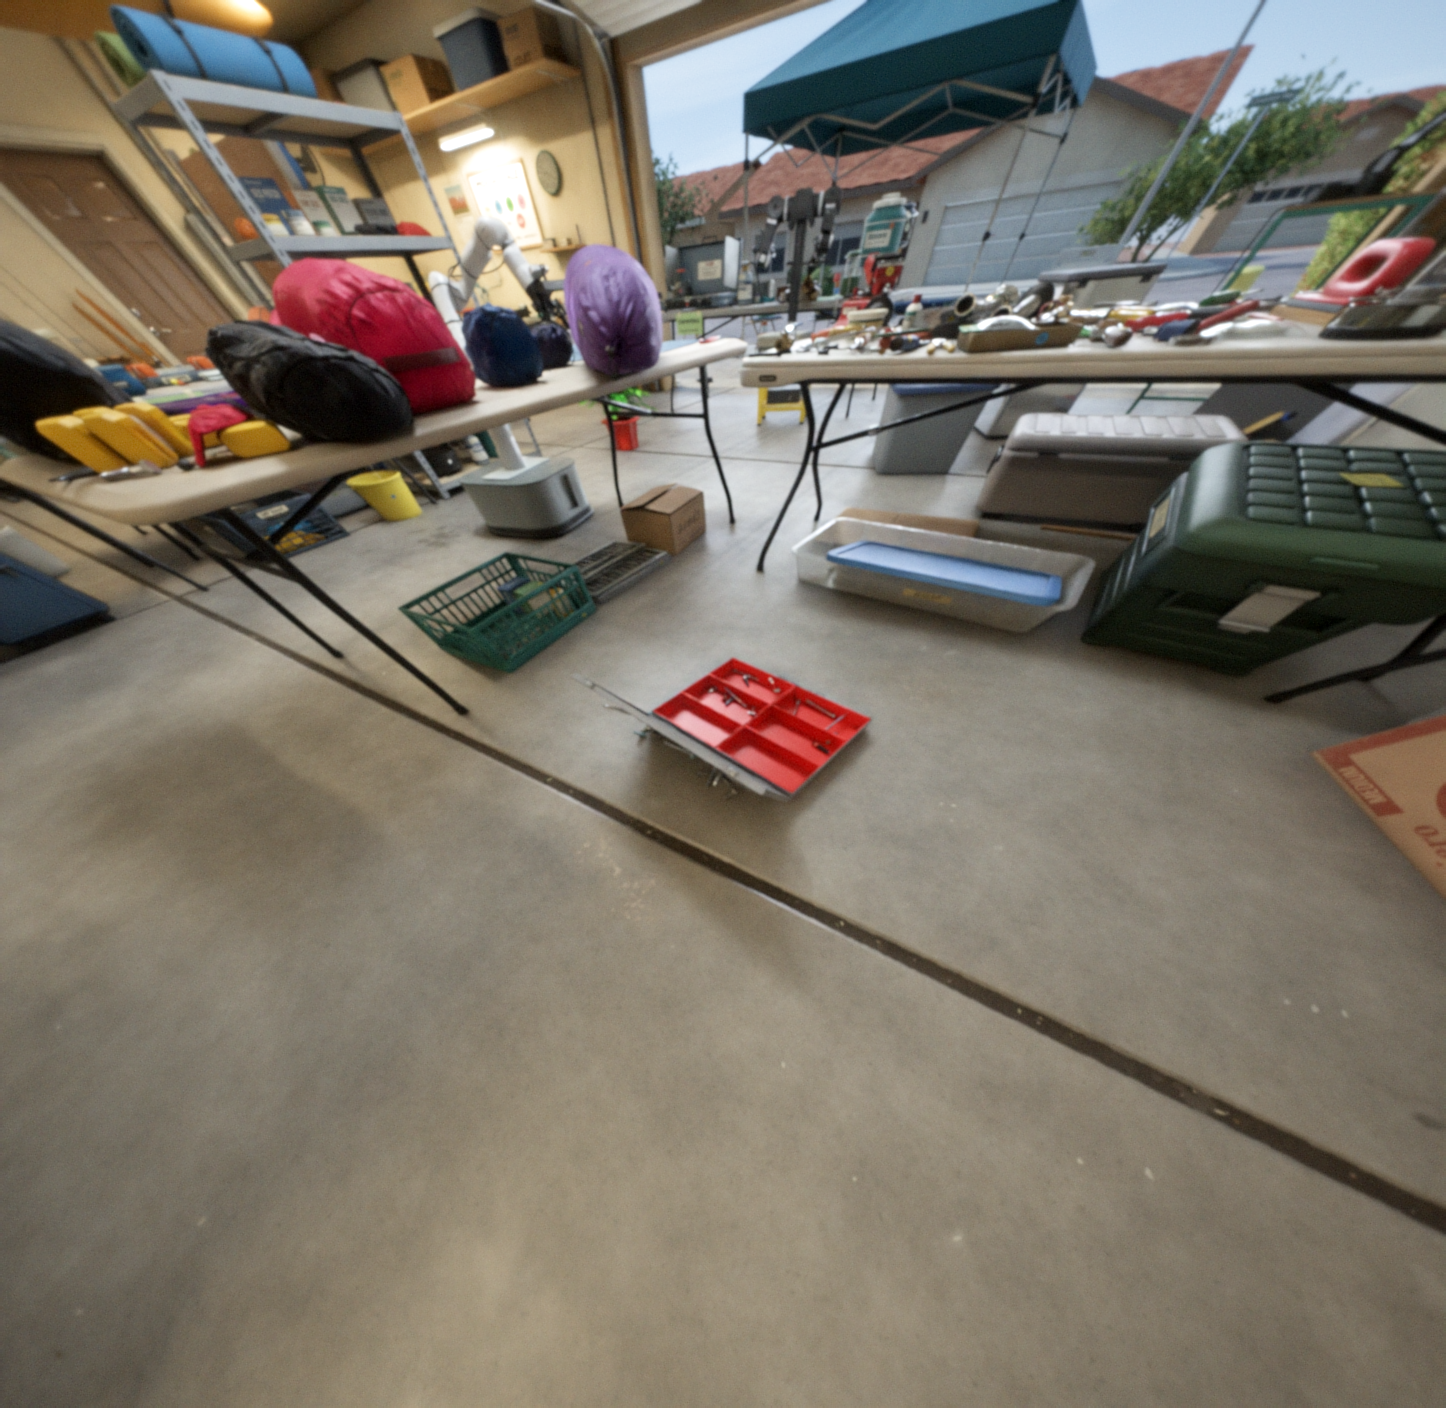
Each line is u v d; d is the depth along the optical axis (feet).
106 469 1.905
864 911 2.345
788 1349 1.407
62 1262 1.661
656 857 2.660
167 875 2.829
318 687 4.171
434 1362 1.440
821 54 10.312
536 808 2.984
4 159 9.224
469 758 3.363
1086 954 2.126
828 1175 1.671
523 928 2.418
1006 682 3.510
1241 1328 1.372
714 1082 1.891
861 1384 1.353
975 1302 1.443
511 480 5.700
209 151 4.368
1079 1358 1.357
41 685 4.569
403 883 2.664
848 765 3.043
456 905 2.540
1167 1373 1.327
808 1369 1.379
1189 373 2.238
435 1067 2.003
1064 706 3.280
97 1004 2.305
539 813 2.953
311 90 4.777
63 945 2.548
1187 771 2.805
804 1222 1.593
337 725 3.757
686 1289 1.506
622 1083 1.912
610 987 2.180
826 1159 1.701
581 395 3.032
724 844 2.687
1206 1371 1.325
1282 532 2.467
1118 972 2.063
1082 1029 1.926
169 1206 1.747
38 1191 1.807
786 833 2.708
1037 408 7.528
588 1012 2.111
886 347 2.958
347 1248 1.632
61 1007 2.308
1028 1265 1.488
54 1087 2.059
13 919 2.690
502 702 3.808
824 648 4.007
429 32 9.947
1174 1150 1.649
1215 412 6.366
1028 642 3.846
